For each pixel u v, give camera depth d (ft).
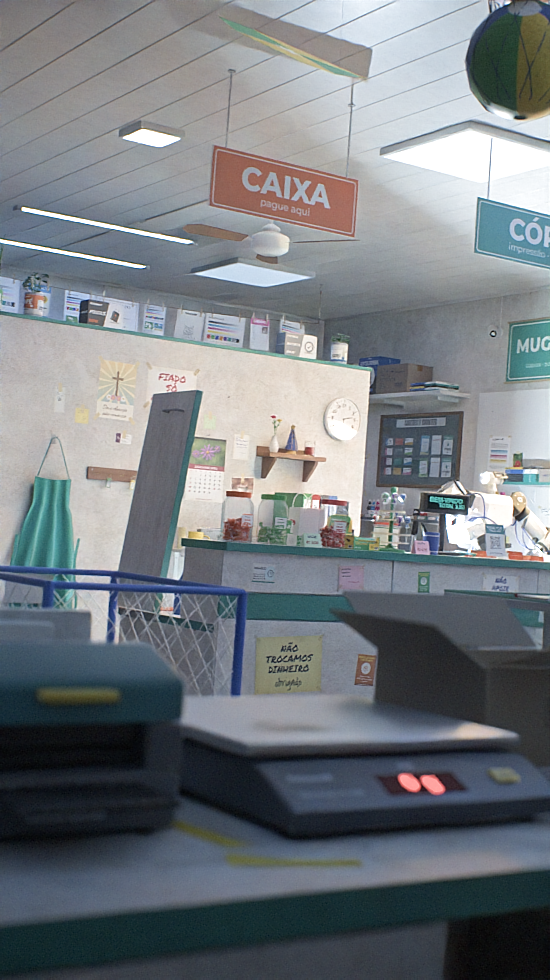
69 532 22.745
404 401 34.064
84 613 4.897
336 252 28.208
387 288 31.880
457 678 4.812
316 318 37.099
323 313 36.170
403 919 3.124
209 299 35.215
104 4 15.470
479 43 10.638
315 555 16.822
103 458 23.251
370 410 35.304
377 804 3.572
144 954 2.761
